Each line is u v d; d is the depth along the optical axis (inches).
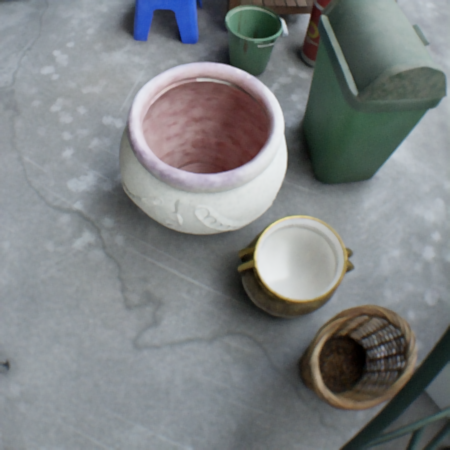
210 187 26.30
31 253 34.01
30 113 47.69
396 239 35.03
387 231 35.85
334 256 31.60
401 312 28.83
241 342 28.29
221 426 21.96
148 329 29.19
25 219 36.81
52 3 65.93
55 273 32.70
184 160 41.84
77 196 39.39
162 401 23.88
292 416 22.26
